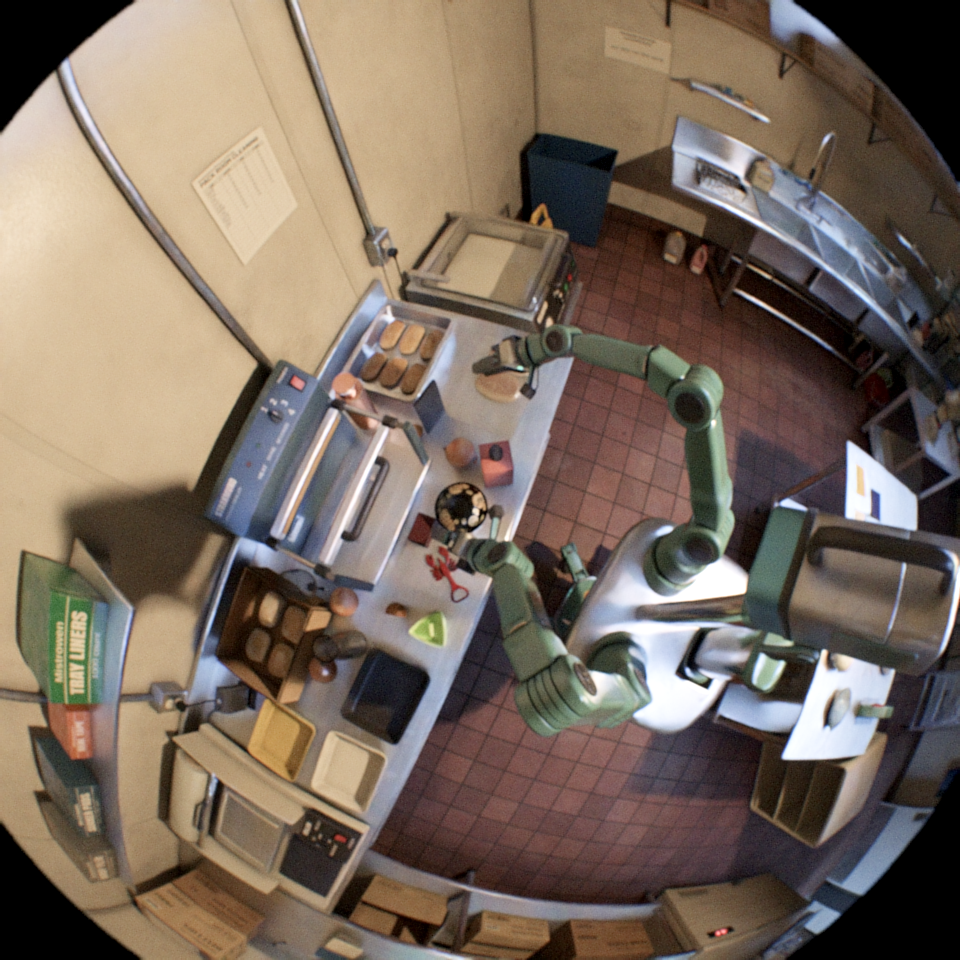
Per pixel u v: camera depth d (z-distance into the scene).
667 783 1.508
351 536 0.868
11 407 0.300
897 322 1.304
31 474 0.379
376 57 0.658
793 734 0.790
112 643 0.429
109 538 0.616
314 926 0.677
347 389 1.033
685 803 1.439
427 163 1.236
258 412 0.854
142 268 0.497
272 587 1.113
